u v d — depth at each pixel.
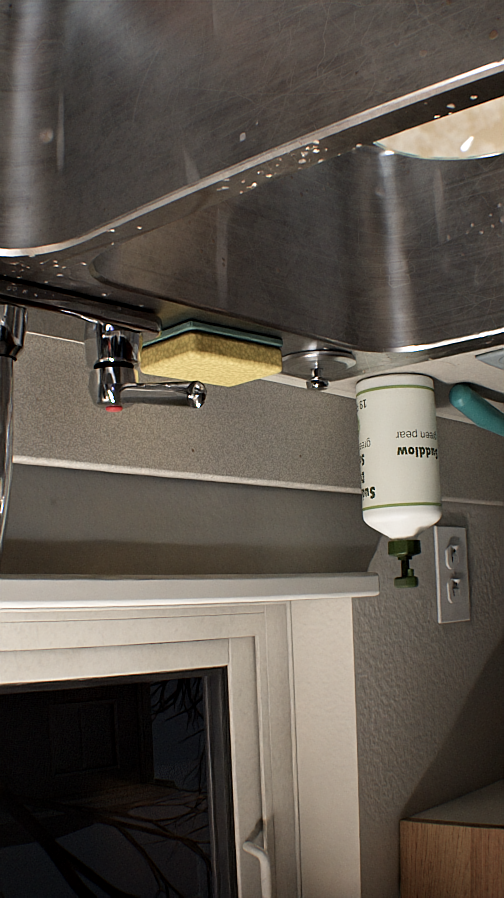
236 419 0.869
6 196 0.553
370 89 0.404
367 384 0.925
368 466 0.917
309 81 0.427
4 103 0.555
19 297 0.593
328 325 0.787
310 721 1.014
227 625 0.977
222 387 0.861
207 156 0.471
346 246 0.814
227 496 0.878
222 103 0.465
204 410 0.841
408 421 0.905
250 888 0.957
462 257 0.791
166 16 0.496
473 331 0.784
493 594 1.216
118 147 0.518
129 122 0.513
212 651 0.966
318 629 1.018
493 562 1.226
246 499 0.896
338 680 0.995
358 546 1.014
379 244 0.829
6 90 0.556
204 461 0.833
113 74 0.524
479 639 1.178
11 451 0.593
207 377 0.768
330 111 0.419
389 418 0.907
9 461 0.589
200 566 0.842
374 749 0.992
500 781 1.168
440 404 1.075
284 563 0.924
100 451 0.750
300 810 1.011
